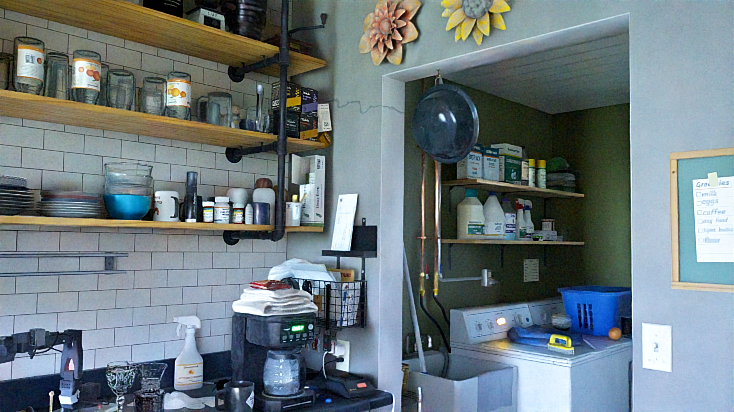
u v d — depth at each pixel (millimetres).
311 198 2340
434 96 2097
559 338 2905
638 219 1551
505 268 3841
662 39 1531
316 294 2295
